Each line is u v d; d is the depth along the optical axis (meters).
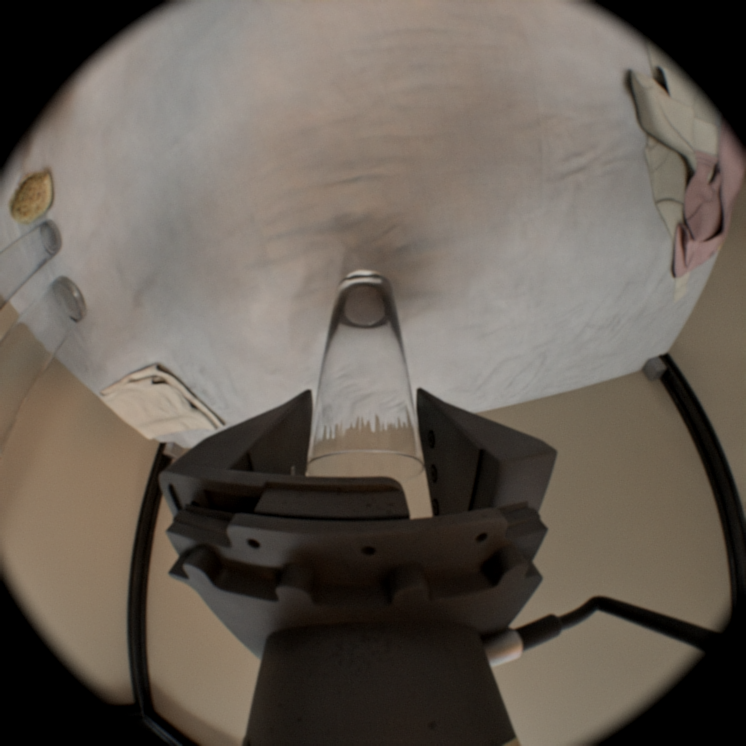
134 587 0.244
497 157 0.130
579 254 0.186
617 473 0.263
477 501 0.062
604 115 0.073
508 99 0.090
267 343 0.271
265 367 0.302
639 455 0.260
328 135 0.120
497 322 0.260
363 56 0.073
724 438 0.143
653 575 0.135
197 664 0.169
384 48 0.068
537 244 0.185
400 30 0.055
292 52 0.064
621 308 0.233
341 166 0.140
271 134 0.113
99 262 0.147
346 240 0.187
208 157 0.114
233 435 0.066
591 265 0.193
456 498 0.074
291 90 0.089
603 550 0.204
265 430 0.071
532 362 0.315
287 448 0.086
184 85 0.059
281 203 0.157
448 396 0.369
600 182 0.124
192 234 0.161
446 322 0.259
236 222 0.162
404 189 0.155
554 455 0.055
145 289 0.191
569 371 0.336
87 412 0.309
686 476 0.190
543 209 0.158
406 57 0.074
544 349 0.295
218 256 0.183
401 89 0.094
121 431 0.398
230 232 0.168
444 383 0.343
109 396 0.308
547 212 0.159
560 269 0.202
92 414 0.322
